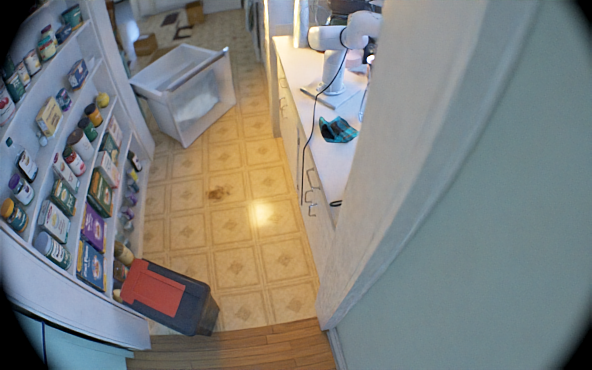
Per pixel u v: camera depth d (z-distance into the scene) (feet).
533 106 0.650
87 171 3.924
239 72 9.822
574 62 0.446
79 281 2.941
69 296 2.536
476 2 0.560
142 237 5.847
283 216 6.412
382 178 1.440
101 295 3.426
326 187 3.250
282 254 5.865
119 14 15.895
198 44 11.348
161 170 7.066
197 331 3.810
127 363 4.048
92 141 4.324
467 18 0.619
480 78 0.742
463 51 0.683
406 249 1.693
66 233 3.150
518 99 0.707
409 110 1.068
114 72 4.970
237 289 5.352
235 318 4.982
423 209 1.353
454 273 1.197
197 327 3.626
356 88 4.312
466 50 0.670
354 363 3.471
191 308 3.694
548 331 0.583
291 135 5.559
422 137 1.014
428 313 1.457
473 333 1.025
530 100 0.656
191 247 5.838
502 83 0.729
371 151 1.523
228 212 6.415
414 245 1.585
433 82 0.871
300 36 4.946
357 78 4.589
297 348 4.681
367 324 2.679
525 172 0.733
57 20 3.001
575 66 0.447
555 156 0.596
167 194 6.626
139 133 6.443
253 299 5.247
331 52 3.707
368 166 1.602
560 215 0.591
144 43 10.466
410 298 1.686
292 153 5.835
